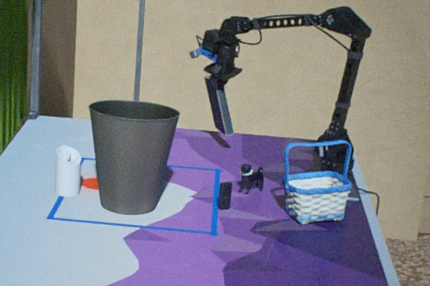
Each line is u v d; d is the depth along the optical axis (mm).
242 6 4801
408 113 4834
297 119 4930
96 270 2516
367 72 4804
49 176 3162
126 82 5009
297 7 4761
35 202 2941
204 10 4836
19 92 3600
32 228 2752
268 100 4923
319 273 2574
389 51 4757
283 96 4905
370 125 4882
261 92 4916
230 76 3337
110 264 2555
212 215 2919
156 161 2837
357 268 2617
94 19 4935
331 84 4850
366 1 4702
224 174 3275
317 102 4888
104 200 2905
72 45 4903
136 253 2630
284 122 4945
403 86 4798
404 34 4722
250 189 3151
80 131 3642
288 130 4954
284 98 4908
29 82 4087
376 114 4860
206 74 4932
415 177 4927
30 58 4061
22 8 3598
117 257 2599
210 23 4851
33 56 3702
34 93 3753
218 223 2863
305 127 4936
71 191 2997
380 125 4874
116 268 2534
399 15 4698
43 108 4398
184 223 2849
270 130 4969
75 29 4937
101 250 2636
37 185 3078
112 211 2893
